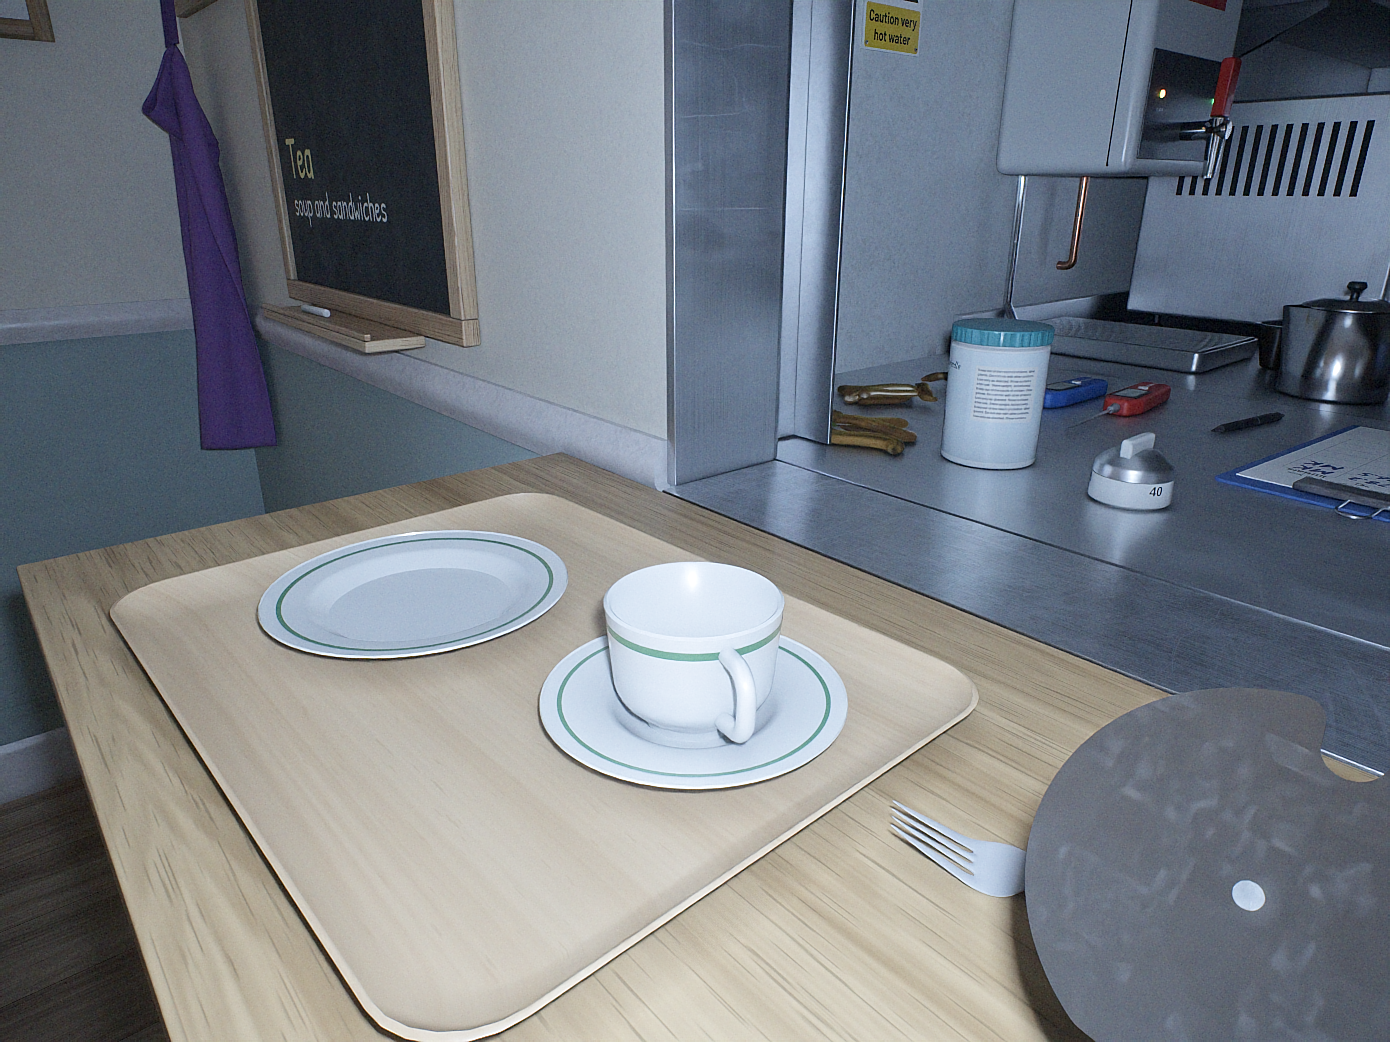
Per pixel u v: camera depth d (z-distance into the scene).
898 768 0.408
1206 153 1.290
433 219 1.011
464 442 1.112
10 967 1.416
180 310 1.761
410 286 1.098
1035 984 0.298
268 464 1.871
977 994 0.294
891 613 0.557
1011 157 1.369
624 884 0.334
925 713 0.438
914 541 0.666
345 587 0.563
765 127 0.748
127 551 0.648
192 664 0.487
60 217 1.614
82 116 1.596
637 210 0.750
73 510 1.748
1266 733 0.205
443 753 0.411
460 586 0.571
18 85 1.529
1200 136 1.290
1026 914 0.326
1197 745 0.212
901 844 0.361
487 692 0.461
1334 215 1.418
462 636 0.485
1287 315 1.136
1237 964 0.186
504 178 0.901
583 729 0.402
